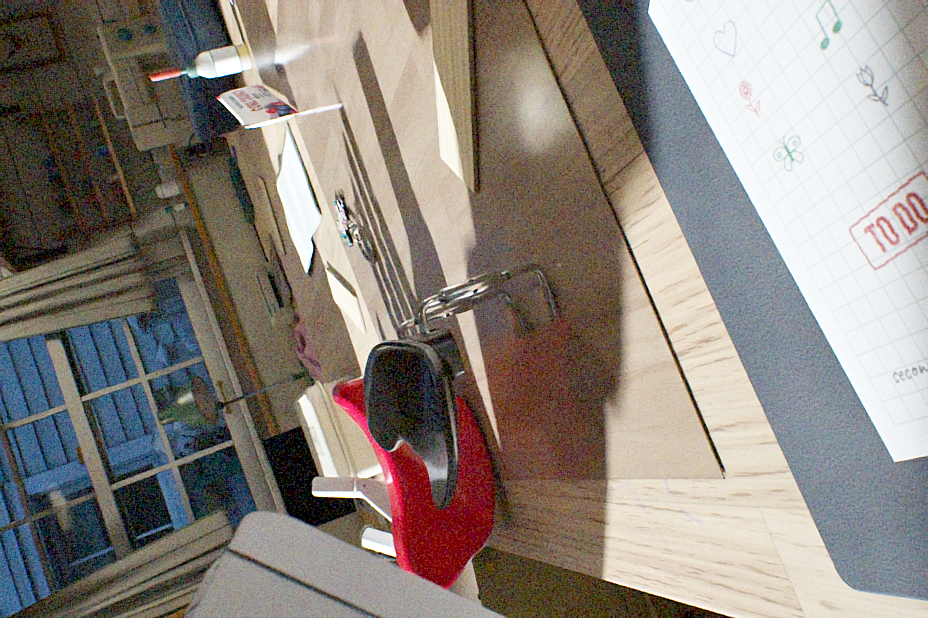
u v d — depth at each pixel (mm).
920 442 151
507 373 371
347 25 426
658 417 252
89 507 4302
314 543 102
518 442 390
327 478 507
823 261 158
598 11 202
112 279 2593
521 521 434
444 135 338
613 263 246
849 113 141
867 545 174
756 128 163
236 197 2702
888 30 129
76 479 4191
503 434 408
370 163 475
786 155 158
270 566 90
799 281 166
